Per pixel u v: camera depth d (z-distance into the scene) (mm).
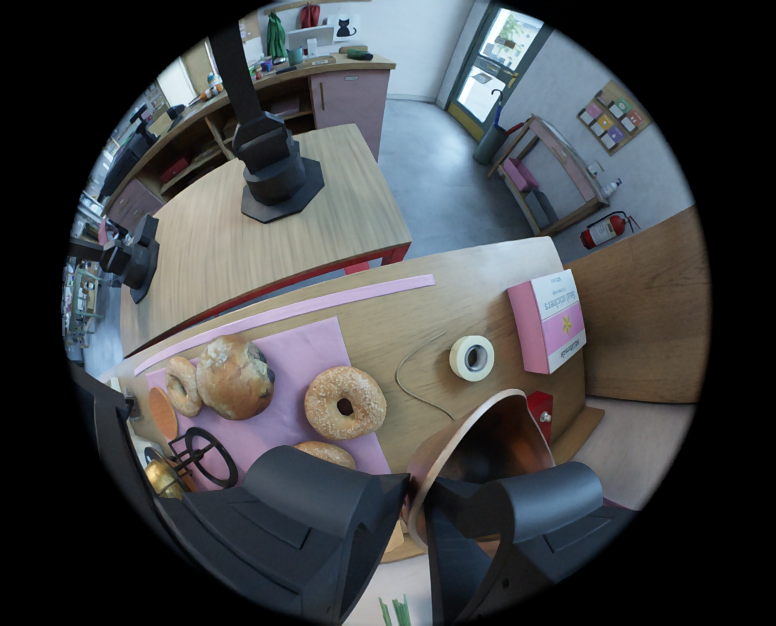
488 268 245
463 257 241
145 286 238
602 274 214
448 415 206
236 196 322
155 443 110
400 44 704
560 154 667
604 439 134
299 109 584
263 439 170
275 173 255
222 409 124
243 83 79
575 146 606
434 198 1320
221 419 164
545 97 513
